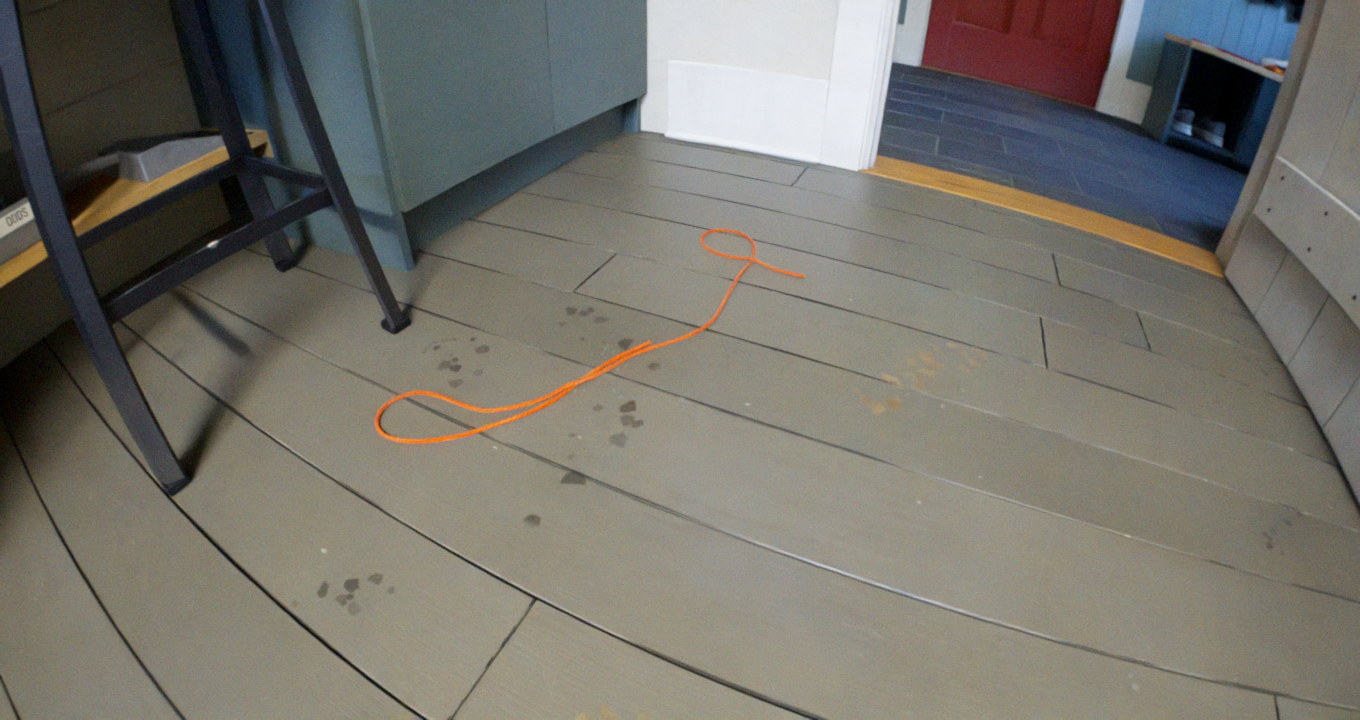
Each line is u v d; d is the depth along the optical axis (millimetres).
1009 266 916
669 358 702
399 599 442
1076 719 352
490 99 881
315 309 782
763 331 748
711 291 821
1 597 358
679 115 1337
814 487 549
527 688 391
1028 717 360
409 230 887
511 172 1080
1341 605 372
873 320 773
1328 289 587
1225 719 321
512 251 911
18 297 662
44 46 574
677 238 948
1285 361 699
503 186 1072
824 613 445
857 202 1093
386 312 708
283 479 533
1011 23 2201
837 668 407
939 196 1146
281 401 626
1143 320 801
